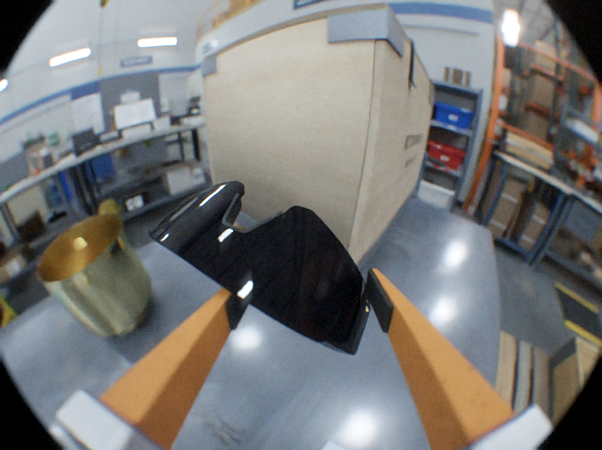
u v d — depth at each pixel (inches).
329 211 12.07
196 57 194.35
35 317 7.11
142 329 11.21
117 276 8.80
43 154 96.43
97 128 86.89
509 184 45.18
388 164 11.44
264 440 6.48
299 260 3.25
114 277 8.56
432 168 90.71
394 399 8.31
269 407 8.28
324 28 7.17
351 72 7.65
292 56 9.03
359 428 7.04
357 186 10.15
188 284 15.83
